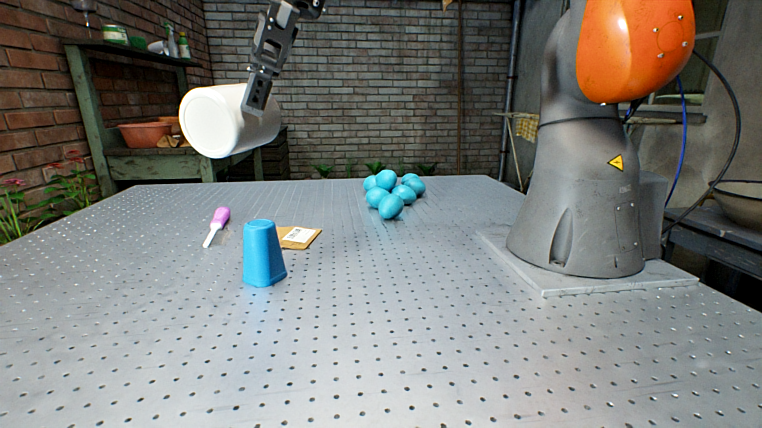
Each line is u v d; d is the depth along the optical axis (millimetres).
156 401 375
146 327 495
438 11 3599
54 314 525
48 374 411
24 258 706
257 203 1074
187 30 2961
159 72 2456
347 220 926
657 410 365
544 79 655
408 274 644
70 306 545
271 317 518
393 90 3776
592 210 598
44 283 612
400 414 360
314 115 3750
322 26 3509
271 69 339
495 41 3760
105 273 647
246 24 3417
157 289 593
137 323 504
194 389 390
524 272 625
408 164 4044
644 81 513
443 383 399
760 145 1601
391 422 351
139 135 1743
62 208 1543
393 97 3798
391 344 462
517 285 607
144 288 596
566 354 444
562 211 619
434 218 942
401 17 3580
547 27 3148
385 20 3563
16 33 1354
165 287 599
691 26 486
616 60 510
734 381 402
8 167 1298
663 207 660
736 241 1220
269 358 437
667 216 1473
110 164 1756
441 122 3952
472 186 1281
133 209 1015
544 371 417
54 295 575
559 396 382
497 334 482
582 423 350
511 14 3698
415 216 958
